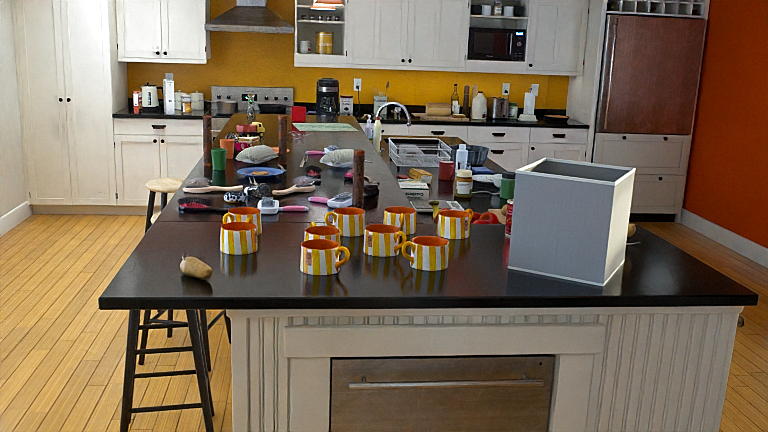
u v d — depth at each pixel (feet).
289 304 5.888
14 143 19.989
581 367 6.423
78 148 20.765
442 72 23.354
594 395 6.555
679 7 22.240
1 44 18.986
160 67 22.373
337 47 22.784
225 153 10.853
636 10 22.230
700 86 22.176
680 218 23.174
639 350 6.494
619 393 6.579
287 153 12.552
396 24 21.743
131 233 19.755
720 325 6.539
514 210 6.681
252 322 6.033
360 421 6.416
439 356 6.386
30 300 14.778
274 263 6.704
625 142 22.178
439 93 23.507
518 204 6.650
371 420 6.426
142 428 10.283
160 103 21.905
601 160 22.234
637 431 6.722
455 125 21.801
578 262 6.484
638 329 6.456
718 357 6.603
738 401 11.696
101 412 10.655
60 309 14.385
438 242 6.922
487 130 21.906
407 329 6.125
